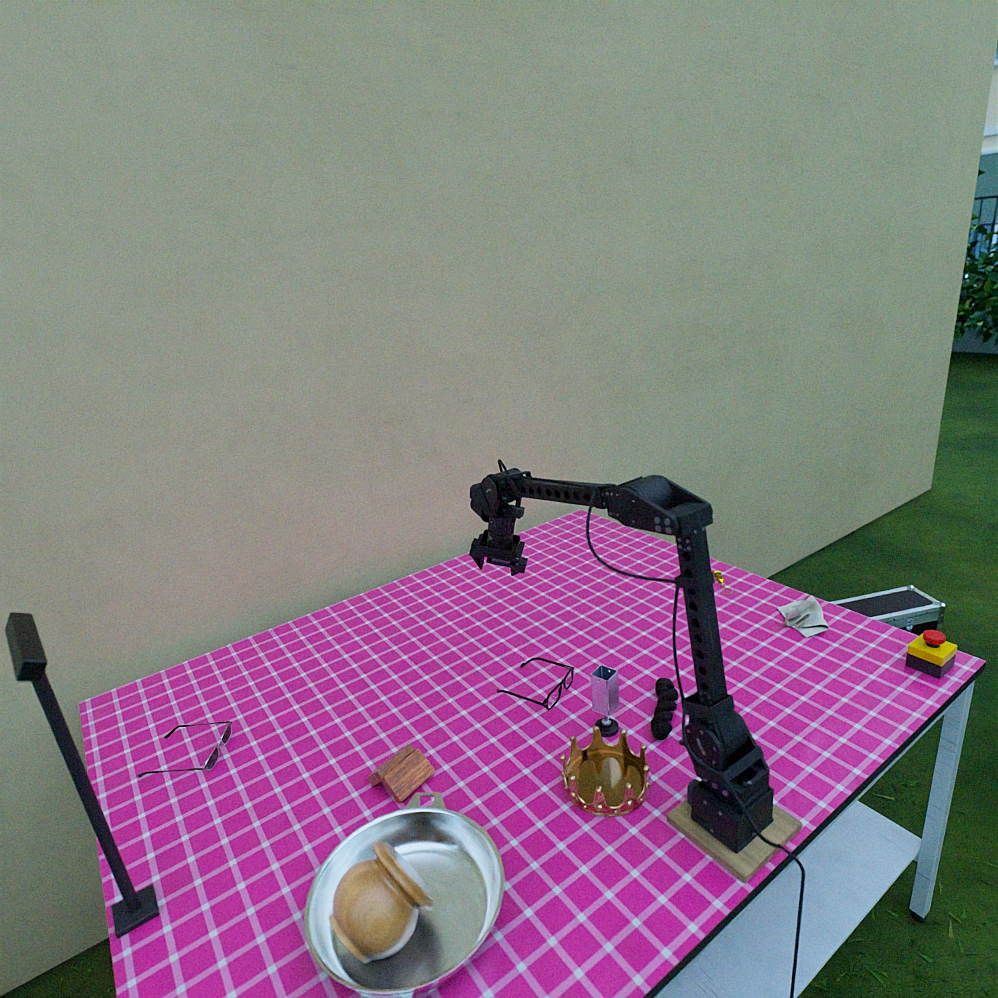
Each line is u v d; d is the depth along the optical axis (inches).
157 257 58.87
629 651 60.63
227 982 35.50
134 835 45.69
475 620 68.38
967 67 127.77
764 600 66.71
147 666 67.07
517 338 83.16
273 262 64.51
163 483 63.72
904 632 59.38
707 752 39.39
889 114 116.91
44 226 53.84
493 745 50.71
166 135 57.04
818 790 43.78
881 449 145.97
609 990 33.29
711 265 100.21
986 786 79.61
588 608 68.50
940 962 61.48
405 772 47.04
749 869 38.16
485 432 83.89
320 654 65.09
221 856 43.33
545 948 35.60
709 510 37.57
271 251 64.16
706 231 97.80
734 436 114.04
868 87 111.57
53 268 54.84
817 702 51.81
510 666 60.19
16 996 66.71
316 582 75.54
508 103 74.61
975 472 173.82
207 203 60.06
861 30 106.86
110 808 48.30
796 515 132.21
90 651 63.66
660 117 87.59
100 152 54.74
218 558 68.50
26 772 63.05
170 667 65.45
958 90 127.95
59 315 55.84
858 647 57.94
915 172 126.35
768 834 40.24
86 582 62.00
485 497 52.88
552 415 89.52
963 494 161.23
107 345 58.34
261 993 34.79
